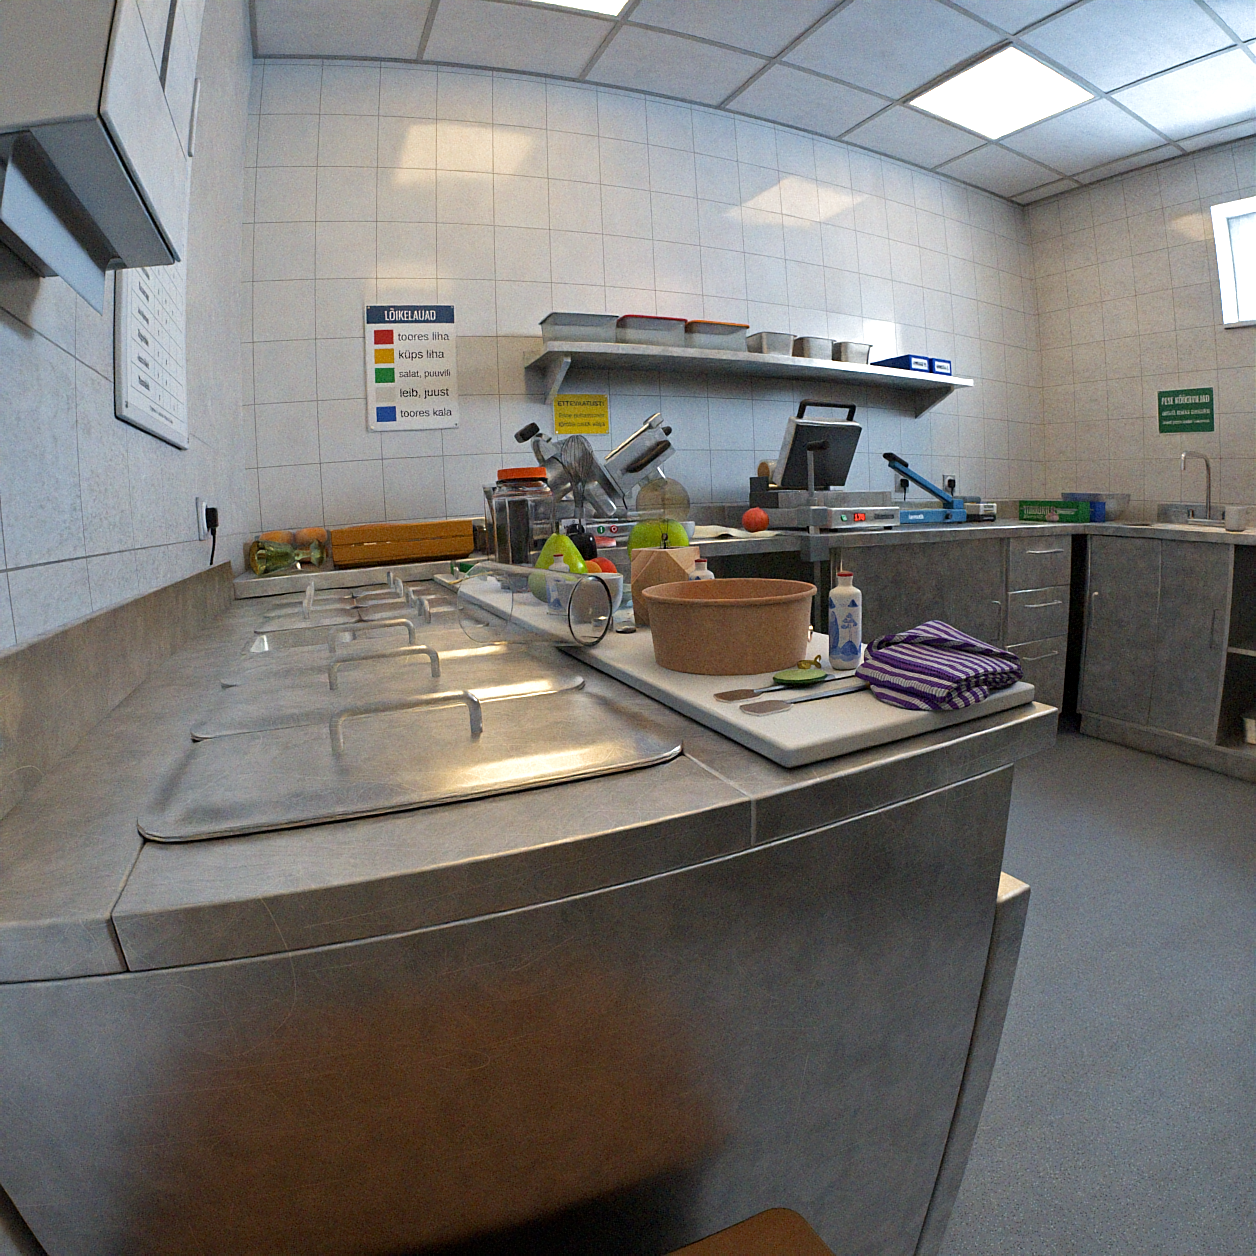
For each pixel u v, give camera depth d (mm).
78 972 239
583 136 2298
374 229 2077
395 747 431
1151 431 2862
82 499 596
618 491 1876
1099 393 3090
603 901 336
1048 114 2264
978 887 459
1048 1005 1229
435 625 904
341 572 1548
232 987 268
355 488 2189
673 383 2580
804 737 408
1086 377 3141
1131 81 1908
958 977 469
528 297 2320
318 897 280
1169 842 1779
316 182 1973
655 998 358
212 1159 269
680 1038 370
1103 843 1845
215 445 1471
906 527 2442
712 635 556
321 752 423
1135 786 2192
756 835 368
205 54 1051
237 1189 276
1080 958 1357
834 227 2776
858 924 412
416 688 579
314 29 1725
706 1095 386
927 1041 469
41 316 474
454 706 539
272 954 276
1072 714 3036
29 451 465
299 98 1891
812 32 1926
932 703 441
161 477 942
